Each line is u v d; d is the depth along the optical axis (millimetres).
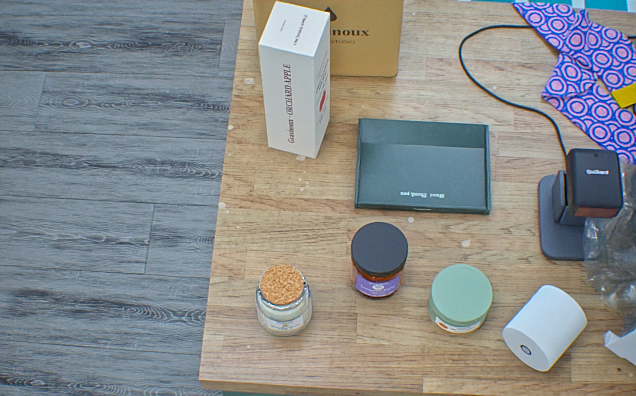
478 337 1324
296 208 1420
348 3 1373
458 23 1569
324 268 1376
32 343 2304
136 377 2263
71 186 2501
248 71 1532
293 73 1286
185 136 2563
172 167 2521
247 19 1579
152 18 2746
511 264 1372
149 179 2506
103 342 2304
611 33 1548
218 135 2562
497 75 1521
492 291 1354
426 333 1328
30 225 2451
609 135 1464
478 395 1289
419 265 1375
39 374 2268
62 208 2472
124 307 2345
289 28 1263
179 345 2298
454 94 1505
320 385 1297
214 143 2551
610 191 1235
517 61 1533
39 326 2324
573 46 1522
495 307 1343
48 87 2645
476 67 1528
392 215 1412
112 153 2544
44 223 2453
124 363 2279
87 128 2581
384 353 1316
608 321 1329
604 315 1333
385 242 1292
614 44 1539
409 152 1453
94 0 2782
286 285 1260
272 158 1459
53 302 2353
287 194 1431
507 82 1514
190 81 2643
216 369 1310
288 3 1377
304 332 1332
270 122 1407
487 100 1499
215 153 2537
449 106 1495
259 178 1444
